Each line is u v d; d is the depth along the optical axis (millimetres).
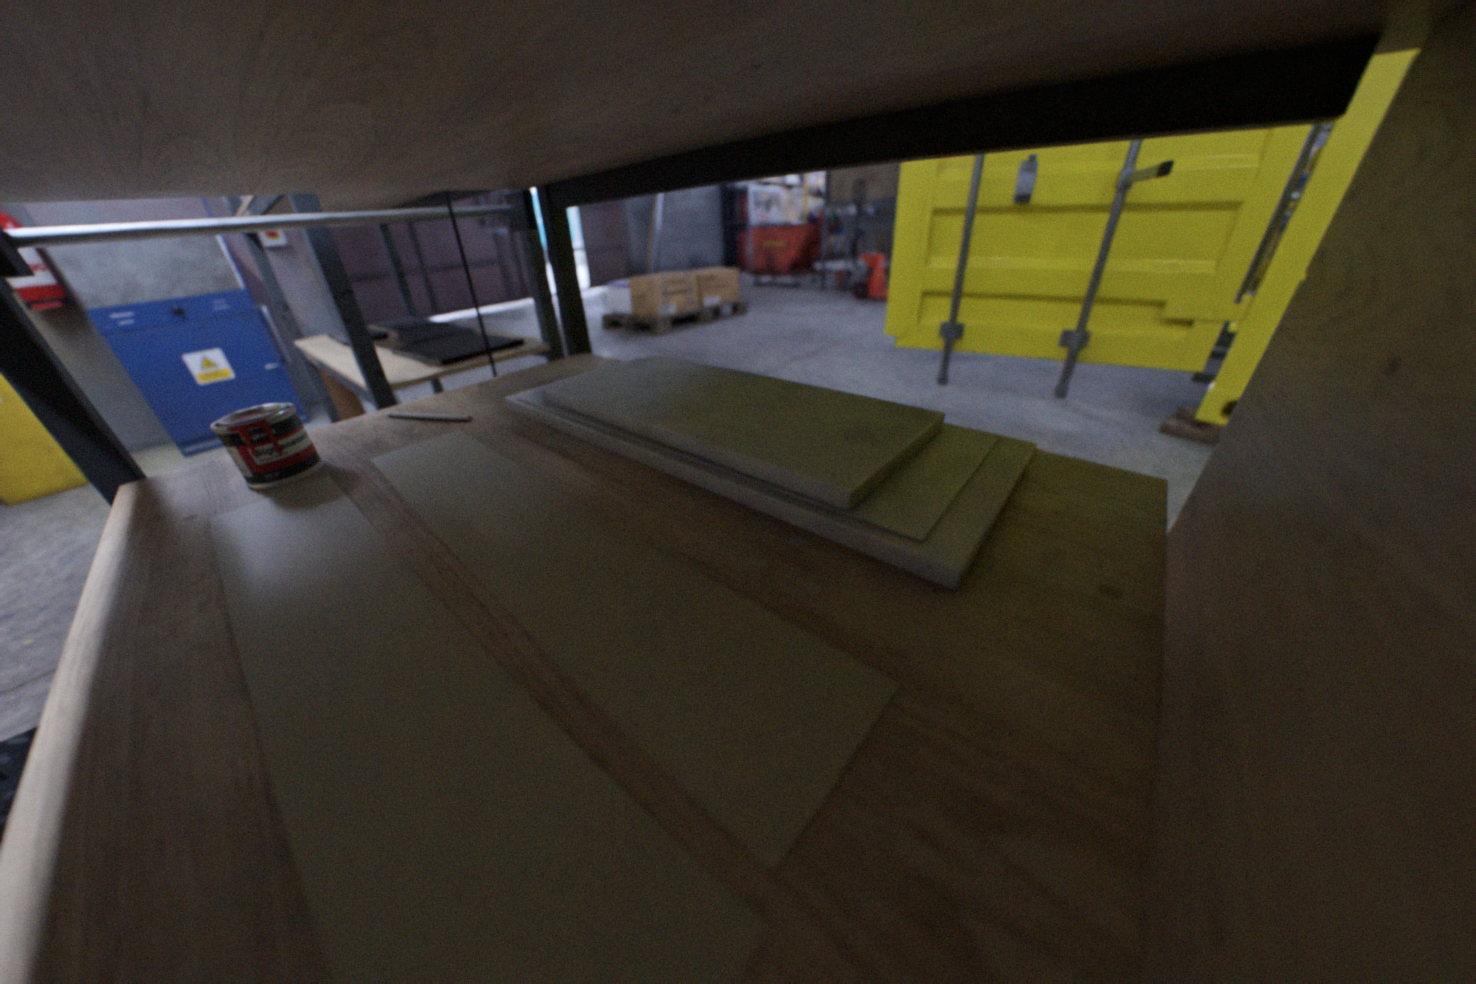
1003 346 1880
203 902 159
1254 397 312
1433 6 197
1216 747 188
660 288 3715
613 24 208
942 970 138
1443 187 169
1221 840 158
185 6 155
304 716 230
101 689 248
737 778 197
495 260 6117
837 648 257
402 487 457
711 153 547
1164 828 201
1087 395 2159
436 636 277
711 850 173
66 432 464
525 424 596
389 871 168
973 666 240
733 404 503
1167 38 241
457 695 239
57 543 1456
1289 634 169
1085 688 222
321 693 242
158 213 2066
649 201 7184
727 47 245
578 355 924
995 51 261
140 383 1904
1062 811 175
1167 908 171
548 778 200
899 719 217
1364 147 1145
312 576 335
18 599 1192
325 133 335
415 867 169
